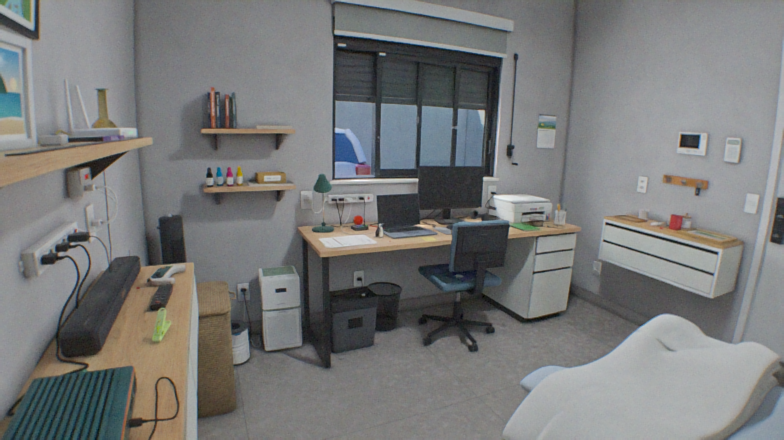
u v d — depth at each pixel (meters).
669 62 2.689
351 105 10.901
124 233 1.808
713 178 2.496
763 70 2.119
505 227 2.543
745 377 1.003
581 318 3.212
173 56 2.248
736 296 2.395
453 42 2.938
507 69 3.228
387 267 3.165
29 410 0.569
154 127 2.293
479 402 2.160
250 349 2.614
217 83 2.387
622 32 3.008
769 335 2.201
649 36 2.802
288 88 2.571
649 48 2.817
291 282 2.547
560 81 3.486
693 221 2.649
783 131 2.060
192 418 0.843
